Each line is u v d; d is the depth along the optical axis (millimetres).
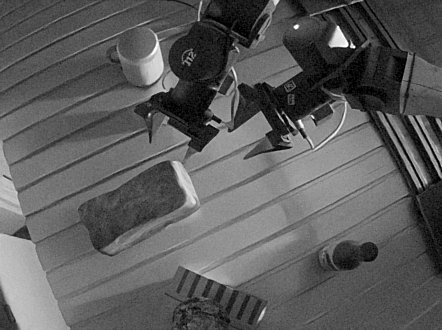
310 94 540
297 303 762
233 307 656
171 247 777
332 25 469
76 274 754
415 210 816
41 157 804
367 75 483
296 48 481
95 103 837
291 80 555
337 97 539
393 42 883
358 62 521
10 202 1331
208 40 467
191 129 561
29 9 891
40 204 782
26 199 782
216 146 827
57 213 779
